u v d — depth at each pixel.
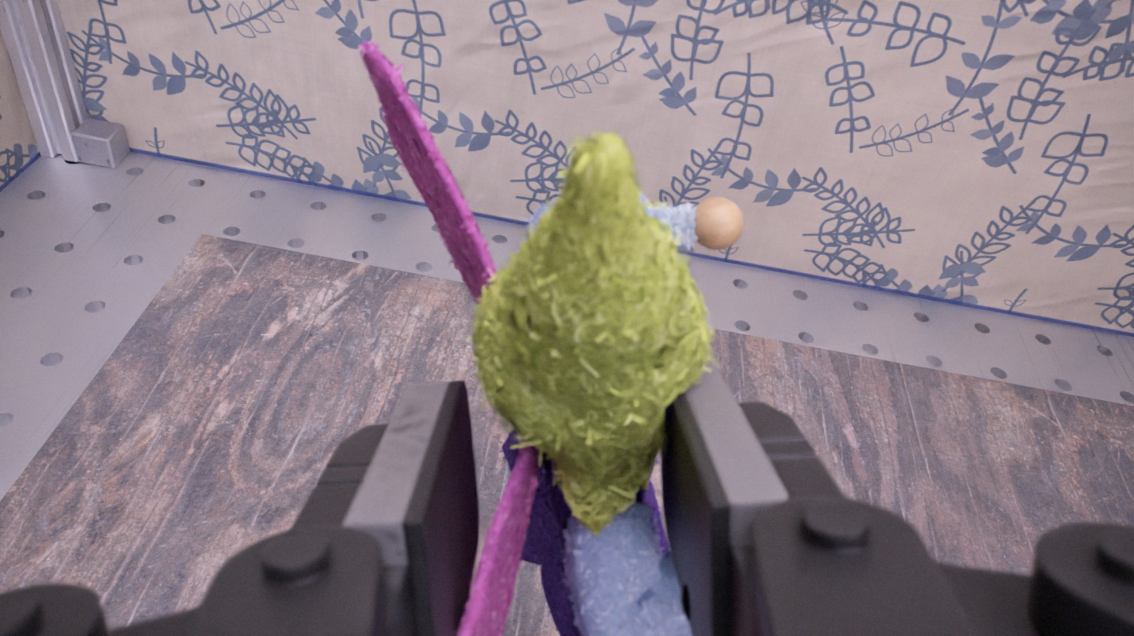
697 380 0.099
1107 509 0.579
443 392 0.100
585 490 0.102
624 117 0.649
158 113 0.696
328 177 0.717
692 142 0.656
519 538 0.107
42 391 0.530
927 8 0.572
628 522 0.105
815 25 0.588
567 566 0.110
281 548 0.064
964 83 0.602
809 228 0.695
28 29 0.628
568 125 0.659
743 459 0.079
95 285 0.603
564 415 0.091
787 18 0.587
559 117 0.656
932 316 0.710
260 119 0.688
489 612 0.094
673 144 0.659
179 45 0.655
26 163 0.687
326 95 0.667
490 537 0.093
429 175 0.120
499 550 0.095
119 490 0.486
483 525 0.502
